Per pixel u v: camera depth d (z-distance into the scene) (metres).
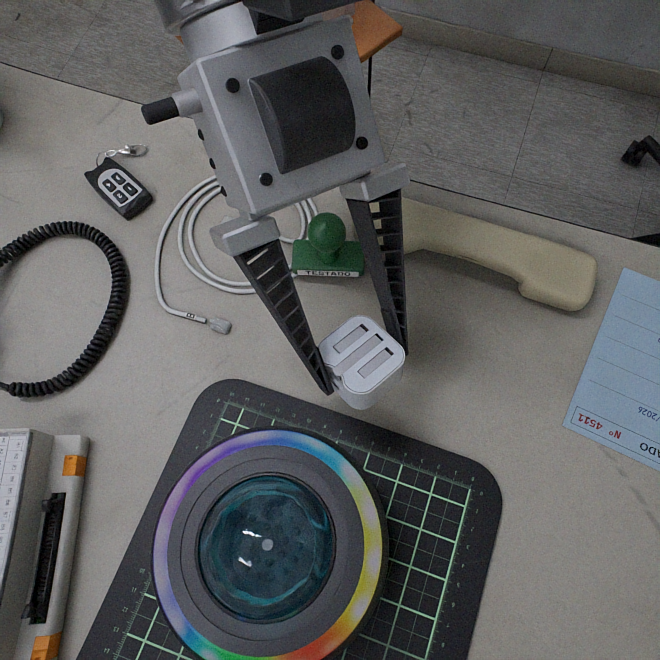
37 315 0.456
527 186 1.350
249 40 0.241
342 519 0.329
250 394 0.427
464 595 0.379
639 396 0.426
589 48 1.375
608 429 0.418
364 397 0.327
